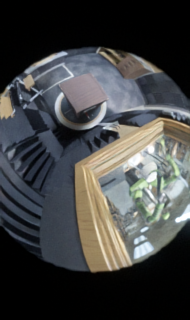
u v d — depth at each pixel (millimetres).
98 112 560
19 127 207
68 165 329
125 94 1051
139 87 884
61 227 92
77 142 606
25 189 162
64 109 484
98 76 751
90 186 216
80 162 345
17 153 188
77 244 66
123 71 539
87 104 273
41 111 535
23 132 233
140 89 920
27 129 270
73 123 569
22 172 172
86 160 331
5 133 114
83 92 235
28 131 278
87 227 105
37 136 356
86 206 153
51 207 153
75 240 75
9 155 131
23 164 208
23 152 220
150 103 1001
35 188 216
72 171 298
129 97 1095
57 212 149
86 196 178
